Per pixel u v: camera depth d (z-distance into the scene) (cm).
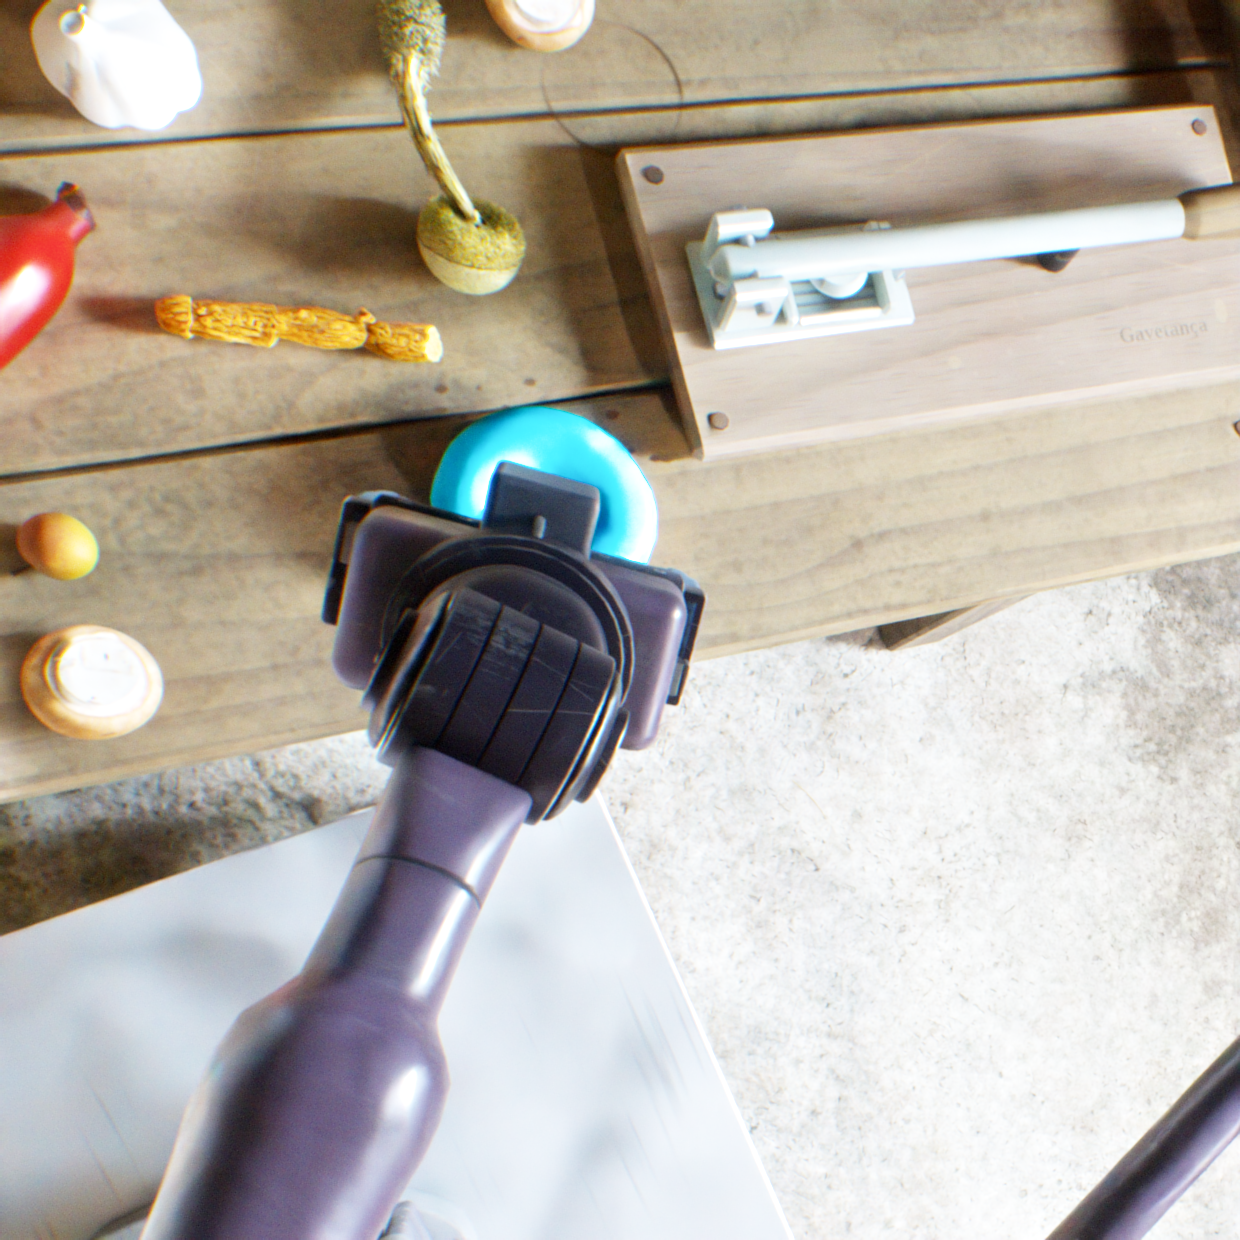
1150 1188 55.8
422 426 73.3
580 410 75.9
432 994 35.7
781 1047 159.1
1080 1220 55.4
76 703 65.4
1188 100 88.2
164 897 82.0
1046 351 83.0
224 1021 83.1
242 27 70.1
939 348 80.7
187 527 69.6
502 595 42.1
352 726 72.5
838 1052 161.4
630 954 91.1
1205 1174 177.9
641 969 91.3
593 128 76.0
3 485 67.0
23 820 133.9
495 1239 88.5
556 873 89.4
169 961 82.1
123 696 65.6
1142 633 173.9
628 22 76.5
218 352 70.0
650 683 48.9
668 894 154.6
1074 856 171.2
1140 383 85.3
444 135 73.4
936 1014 165.4
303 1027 32.8
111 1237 77.4
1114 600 172.5
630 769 153.1
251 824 140.5
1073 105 85.5
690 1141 92.5
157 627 69.2
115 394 68.5
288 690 71.3
